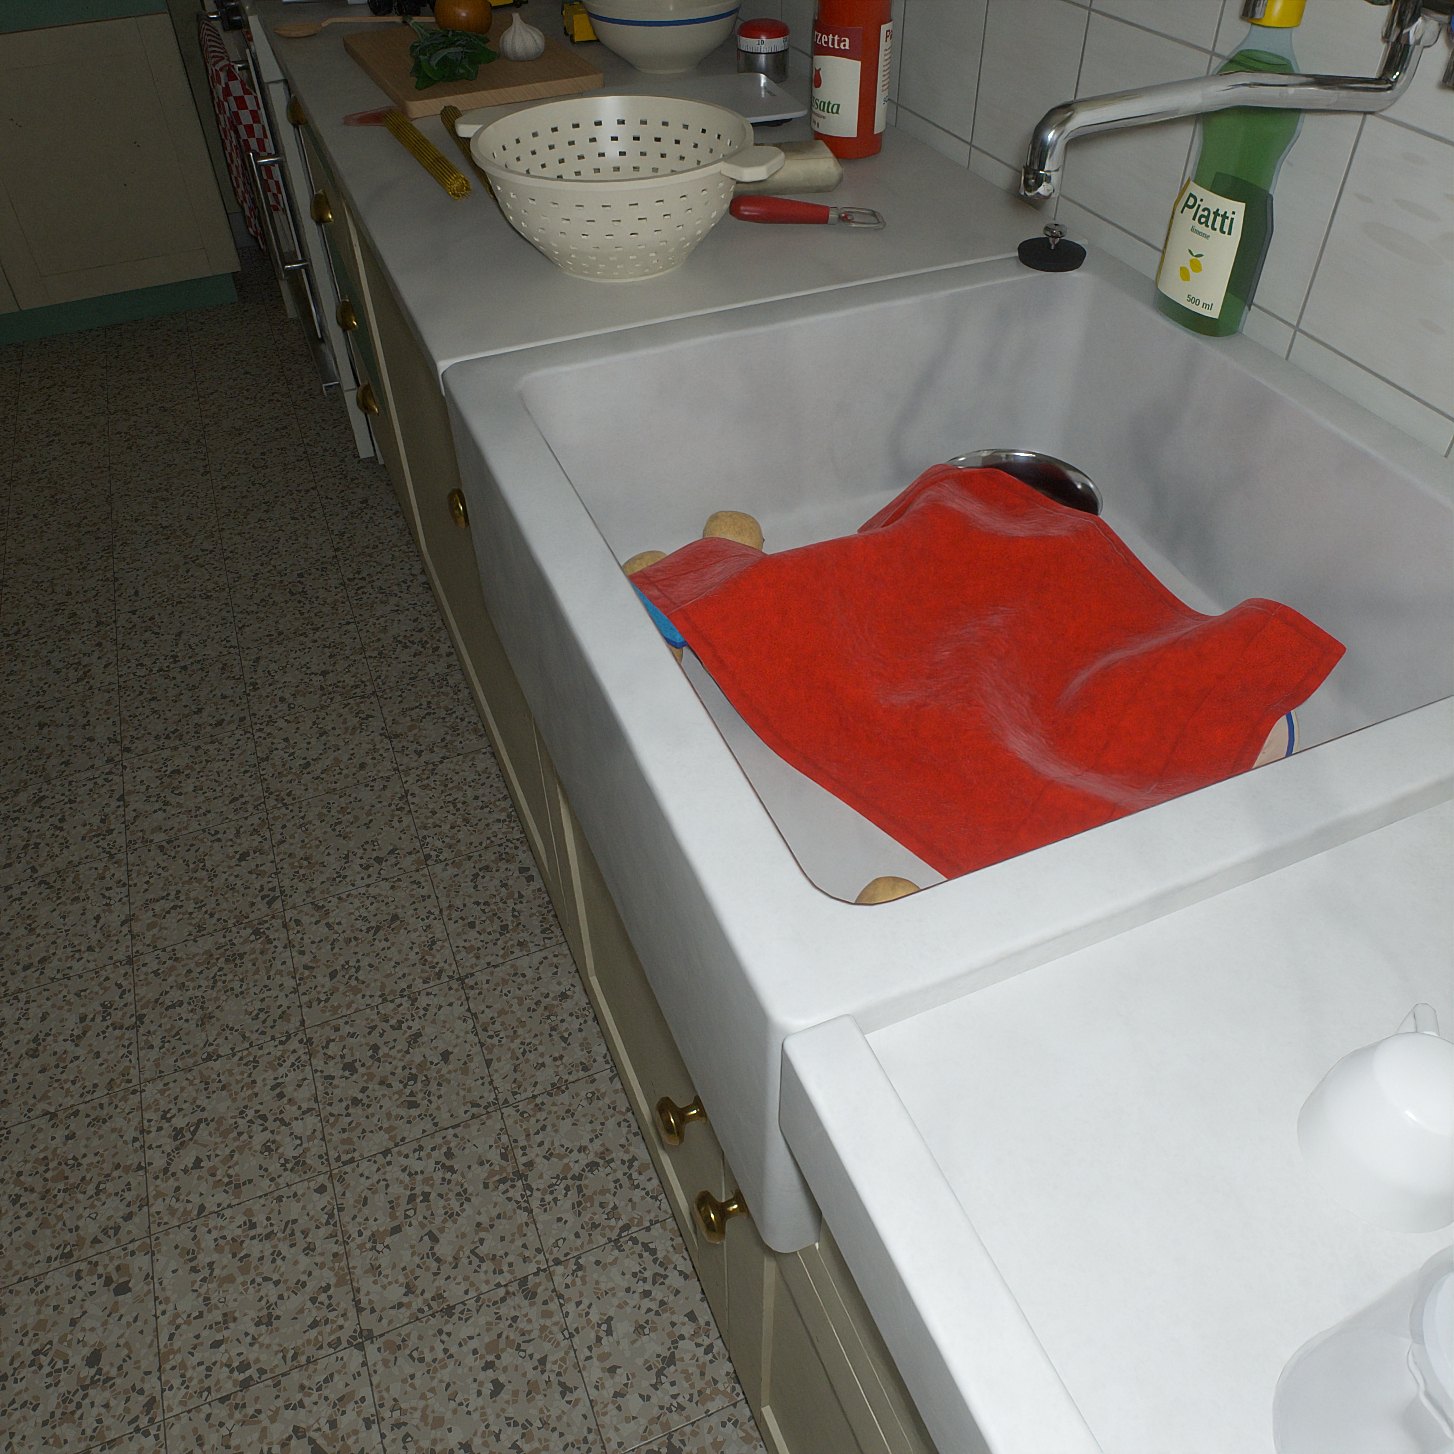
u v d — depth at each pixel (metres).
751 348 0.894
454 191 1.091
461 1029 1.443
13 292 2.767
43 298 2.785
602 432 0.888
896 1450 0.560
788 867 0.502
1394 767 0.540
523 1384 1.146
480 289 0.944
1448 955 0.487
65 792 1.746
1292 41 0.766
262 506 2.312
